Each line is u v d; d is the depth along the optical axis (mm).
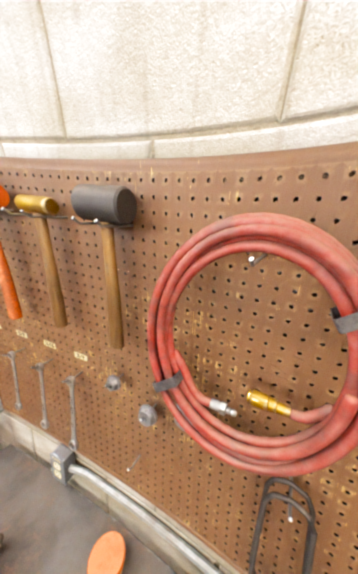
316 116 322
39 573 791
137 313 537
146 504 810
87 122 471
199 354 492
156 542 842
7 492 966
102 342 628
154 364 444
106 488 863
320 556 508
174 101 389
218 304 435
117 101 431
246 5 324
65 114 488
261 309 401
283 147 343
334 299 293
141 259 483
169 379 426
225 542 634
